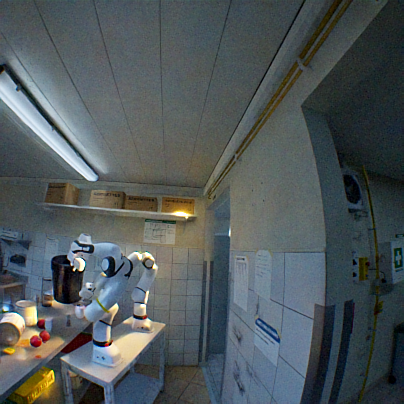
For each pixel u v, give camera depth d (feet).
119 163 5.698
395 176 4.674
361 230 4.024
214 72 2.386
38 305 3.976
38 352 2.068
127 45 1.925
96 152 4.950
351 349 3.107
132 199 6.329
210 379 5.035
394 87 1.730
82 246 3.470
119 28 1.664
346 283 1.259
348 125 2.979
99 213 6.983
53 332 2.887
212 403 3.793
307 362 1.171
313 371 1.058
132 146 4.649
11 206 6.638
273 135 2.369
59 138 3.768
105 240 6.894
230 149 4.104
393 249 3.508
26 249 6.283
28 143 4.185
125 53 2.048
